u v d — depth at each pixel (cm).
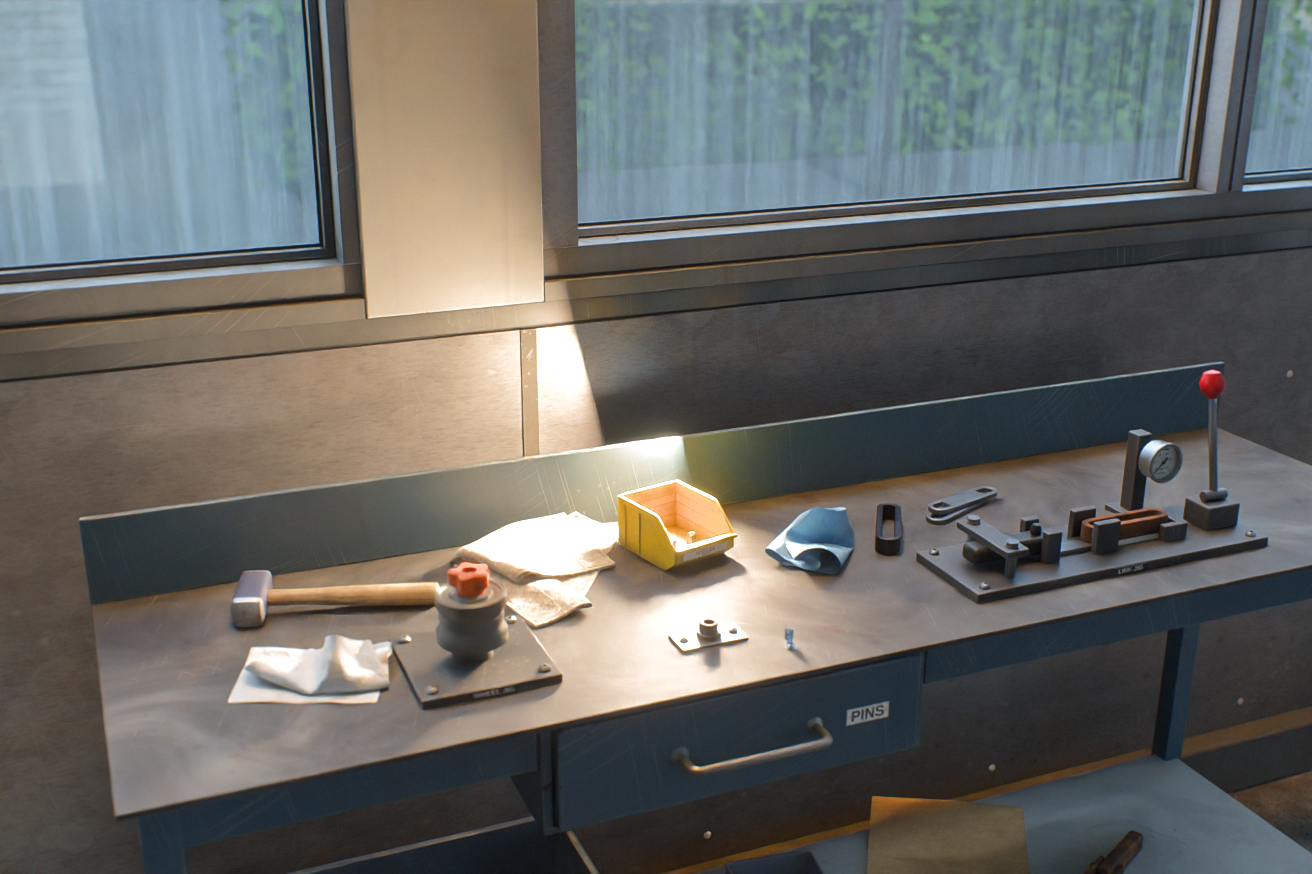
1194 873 240.4
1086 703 288.7
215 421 202.9
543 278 214.6
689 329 227.7
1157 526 205.8
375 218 201.9
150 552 189.5
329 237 207.2
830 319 237.3
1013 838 248.8
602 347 222.7
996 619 185.0
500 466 205.3
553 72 206.7
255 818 152.2
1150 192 261.8
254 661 167.6
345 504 198.0
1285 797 305.8
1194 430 255.9
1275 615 302.6
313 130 203.2
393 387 211.6
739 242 226.7
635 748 166.3
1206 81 259.6
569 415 224.2
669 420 231.4
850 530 205.0
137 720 160.9
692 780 171.0
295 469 209.6
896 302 241.3
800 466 225.4
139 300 194.2
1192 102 261.9
